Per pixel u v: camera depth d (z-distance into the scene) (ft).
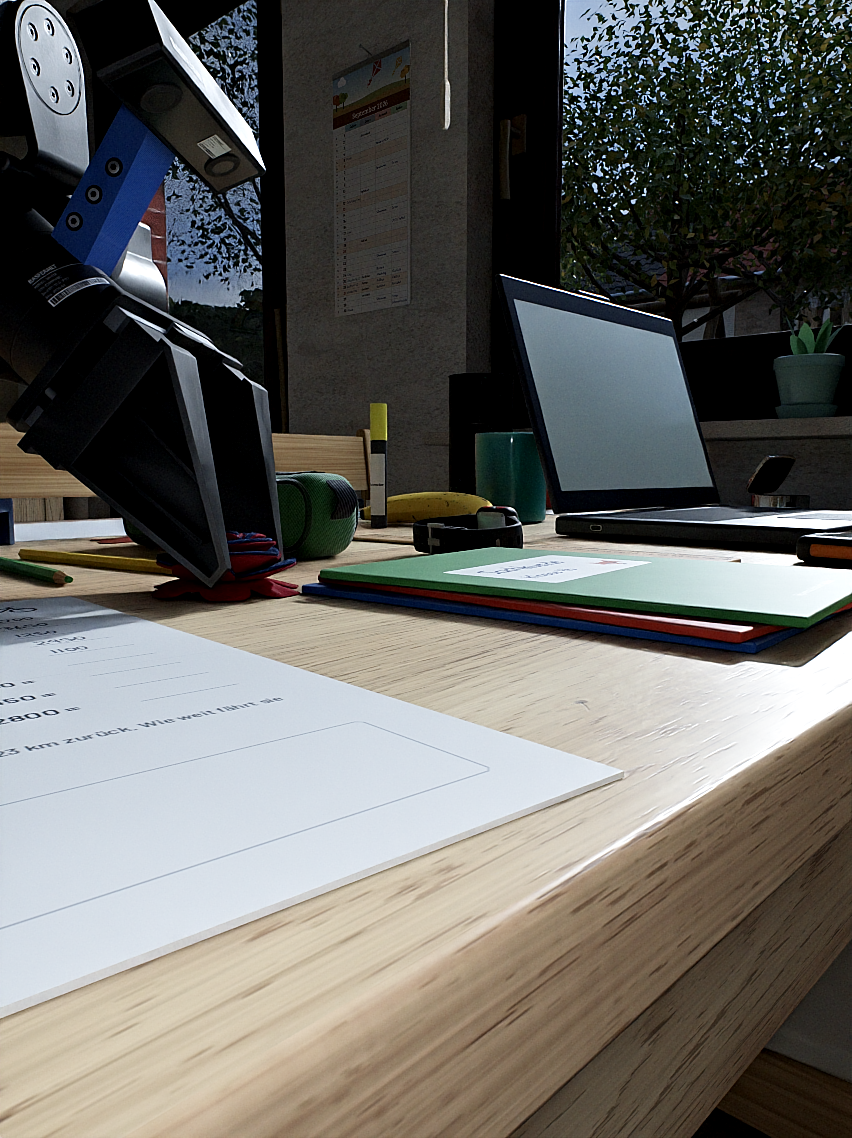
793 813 0.605
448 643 0.938
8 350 1.256
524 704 0.695
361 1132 0.303
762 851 0.567
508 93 5.090
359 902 0.377
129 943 0.337
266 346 6.878
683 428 3.119
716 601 0.982
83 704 0.678
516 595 1.085
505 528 1.720
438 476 5.500
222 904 0.367
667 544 2.189
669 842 0.464
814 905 1.054
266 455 1.425
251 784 0.507
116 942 0.337
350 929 0.355
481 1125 0.356
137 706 0.673
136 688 0.728
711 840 0.505
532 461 2.984
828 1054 1.743
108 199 1.261
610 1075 0.700
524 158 5.052
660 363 3.110
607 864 0.421
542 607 1.042
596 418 2.694
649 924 0.454
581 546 2.127
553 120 4.993
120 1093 0.261
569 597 1.041
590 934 0.410
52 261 1.247
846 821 0.700
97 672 0.785
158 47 1.077
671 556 1.787
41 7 1.240
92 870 0.398
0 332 1.245
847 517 2.376
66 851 0.418
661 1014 0.761
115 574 1.545
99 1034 0.289
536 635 0.984
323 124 5.943
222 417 1.415
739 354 4.354
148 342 1.106
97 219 1.267
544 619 1.040
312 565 1.696
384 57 5.487
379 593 1.223
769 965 0.954
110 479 1.197
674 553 1.954
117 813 0.464
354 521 1.841
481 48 5.161
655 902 0.457
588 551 1.893
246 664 0.818
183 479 1.186
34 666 0.808
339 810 0.468
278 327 6.453
